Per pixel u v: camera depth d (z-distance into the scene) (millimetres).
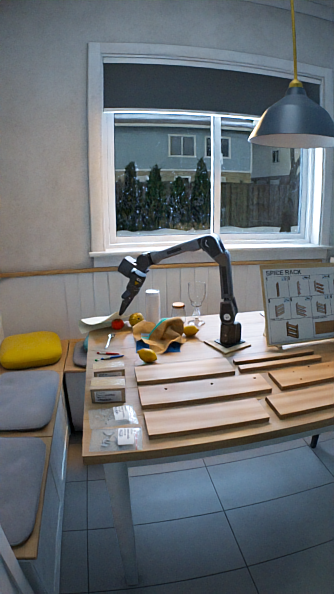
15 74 1685
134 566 996
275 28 1869
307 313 1374
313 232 2391
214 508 1404
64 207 1964
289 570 1062
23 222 1939
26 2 1560
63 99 1786
